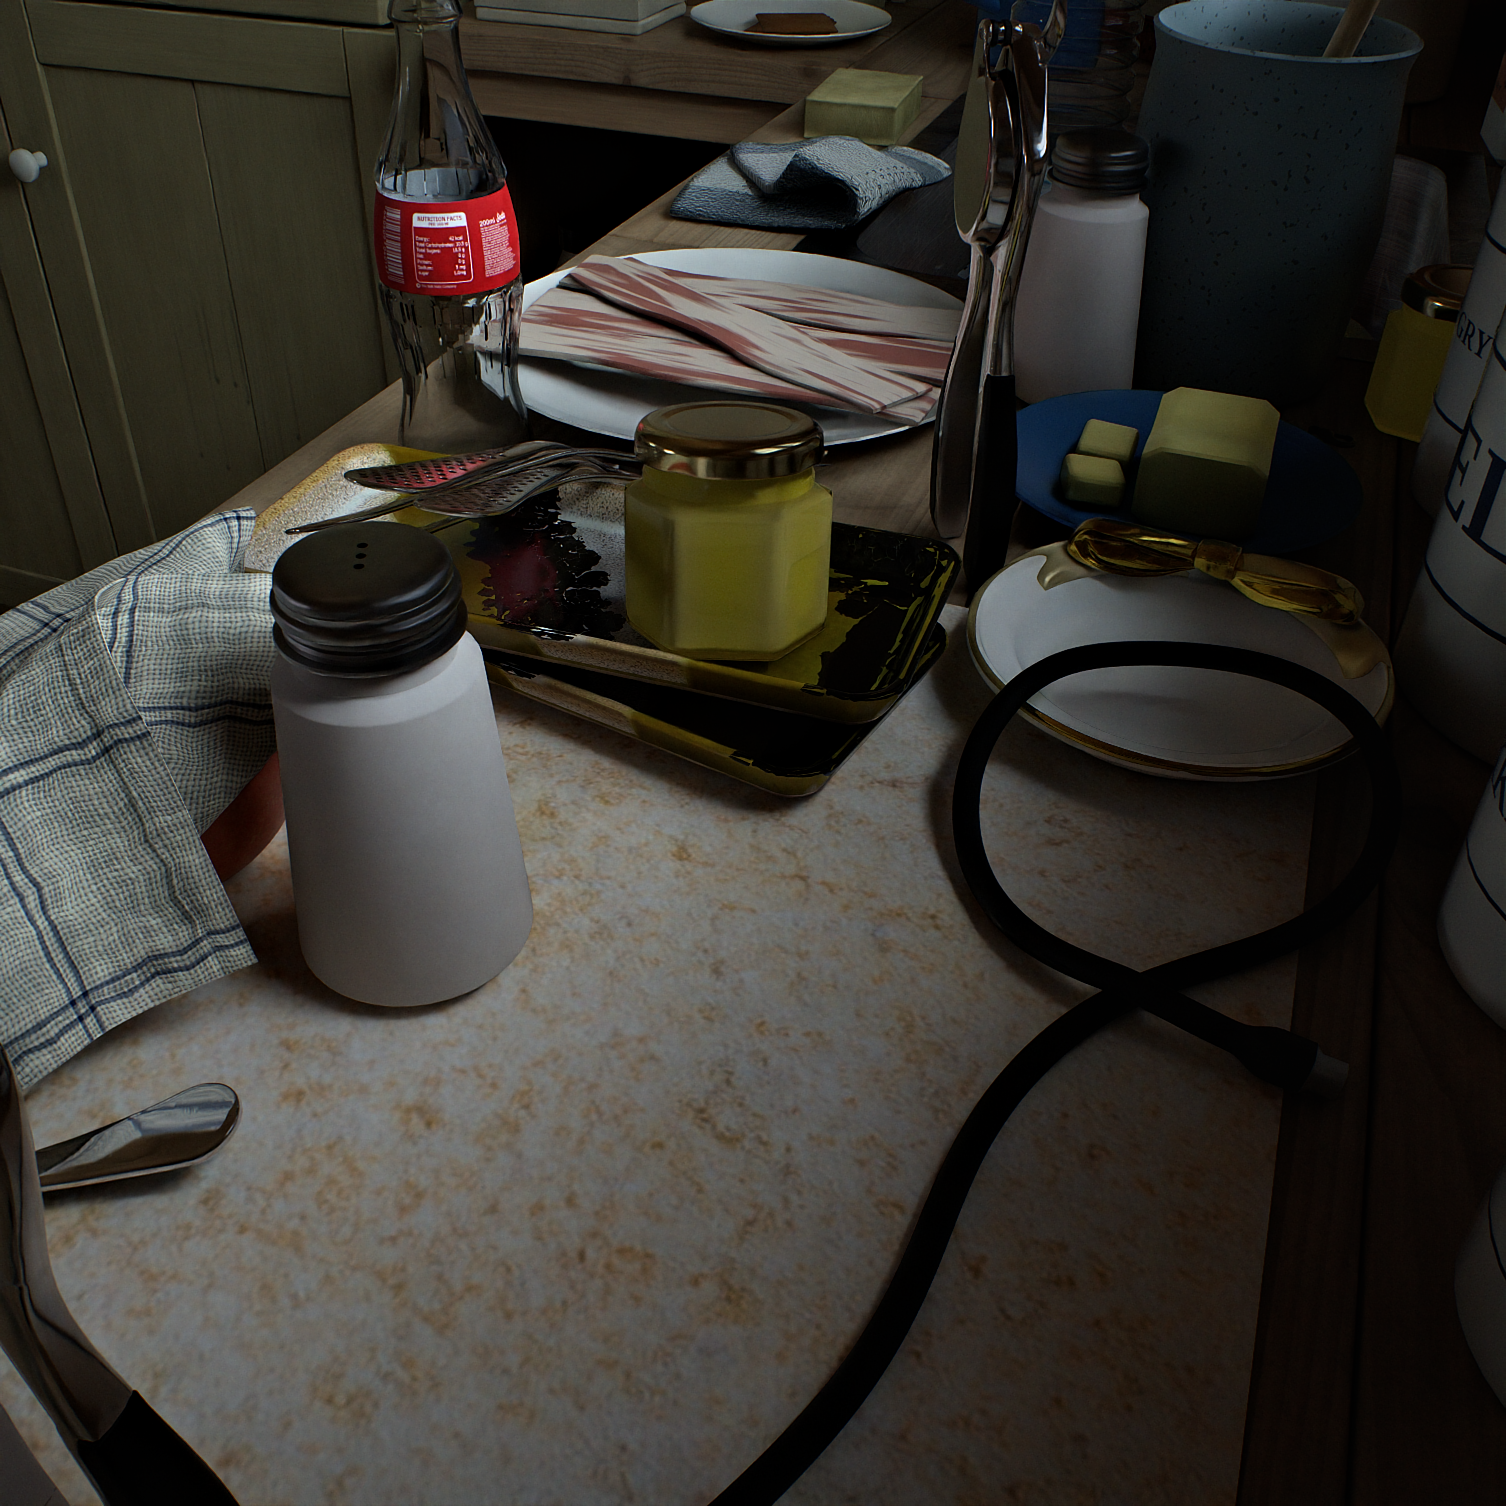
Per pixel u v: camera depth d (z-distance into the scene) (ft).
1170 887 1.281
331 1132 1.053
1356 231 1.937
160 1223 0.989
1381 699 1.399
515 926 1.158
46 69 4.833
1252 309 1.980
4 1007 0.988
